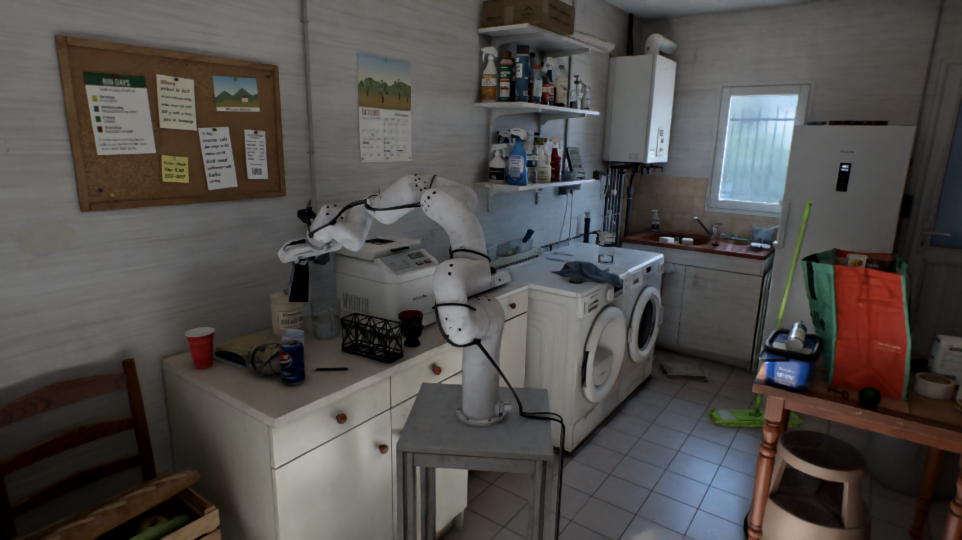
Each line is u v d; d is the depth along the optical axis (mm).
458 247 1294
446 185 1433
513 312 2582
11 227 1329
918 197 3512
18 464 1362
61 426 1480
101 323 1521
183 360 1656
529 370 2779
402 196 1377
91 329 1503
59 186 1395
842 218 3192
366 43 2127
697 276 3856
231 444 1483
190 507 1520
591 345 2627
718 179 4187
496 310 1311
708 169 4236
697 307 3894
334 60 2018
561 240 3757
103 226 1489
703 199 4289
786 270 3413
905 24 3406
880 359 1762
